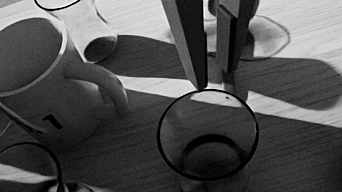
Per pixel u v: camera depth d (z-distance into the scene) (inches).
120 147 11.61
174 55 13.46
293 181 10.05
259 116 11.43
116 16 15.28
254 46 13.10
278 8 14.03
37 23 10.58
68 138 11.29
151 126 11.87
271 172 10.32
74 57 9.96
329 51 12.44
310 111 11.23
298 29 13.24
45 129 10.48
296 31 13.20
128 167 11.16
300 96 11.60
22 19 10.39
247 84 12.20
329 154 10.32
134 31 14.56
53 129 10.59
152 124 11.91
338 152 10.30
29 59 11.71
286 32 13.22
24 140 12.38
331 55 12.33
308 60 12.36
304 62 12.34
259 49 12.99
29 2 17.05
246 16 4.22
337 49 12.43
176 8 3.37
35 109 9.51
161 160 11.12
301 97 11.57
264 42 13.14
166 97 12.44
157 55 13.60
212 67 12.85
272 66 12.46
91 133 11.91
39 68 12.23
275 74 12.25
